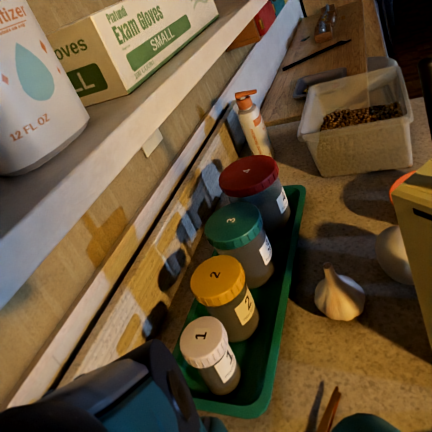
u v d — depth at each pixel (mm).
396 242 471
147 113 259
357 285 473
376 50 2273
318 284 494
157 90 277
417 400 374
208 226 575
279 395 427
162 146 753
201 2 448
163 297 597
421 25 3840
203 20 442
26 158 214
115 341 495
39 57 227
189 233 696
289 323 500
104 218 581
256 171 640
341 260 557
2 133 208
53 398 55
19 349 429
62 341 469
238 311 481
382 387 395
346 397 400
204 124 903
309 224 648
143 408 60
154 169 716
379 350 428
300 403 412
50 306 473
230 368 440
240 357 482
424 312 370
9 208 182
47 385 441
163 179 715
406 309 457
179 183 765
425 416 361
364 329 455
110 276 558
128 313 525
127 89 295
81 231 538
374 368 414
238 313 482
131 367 69
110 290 552
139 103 261
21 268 160
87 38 284
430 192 305
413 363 404
